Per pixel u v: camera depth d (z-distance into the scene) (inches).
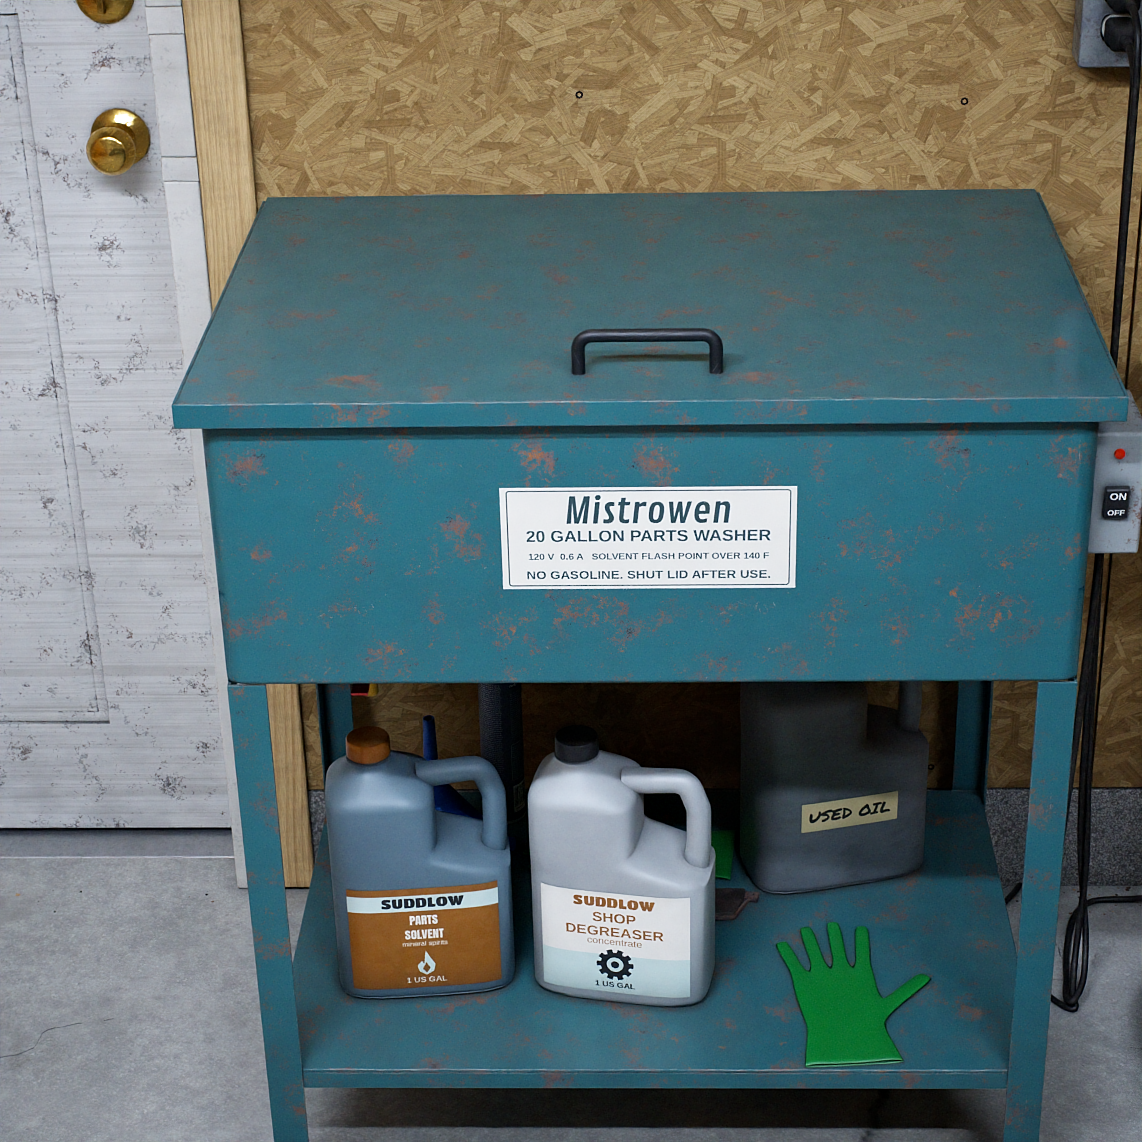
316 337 86.15
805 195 98.92
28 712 119.34
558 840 95.06
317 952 101.81
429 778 95.79
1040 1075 94.03
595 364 83.38
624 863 95.20
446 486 82.89
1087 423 81.17
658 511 83.09
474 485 82.84
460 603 84.99
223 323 87.56
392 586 84.75
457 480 82.78
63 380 111.02
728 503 82.87
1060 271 90.49
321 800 115.65
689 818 95.39
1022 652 85.27
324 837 109.54
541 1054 95.50
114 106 104.72
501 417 80.91
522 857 107.78
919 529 83.15
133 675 117.94
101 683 118.45
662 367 83.02
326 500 83.27
